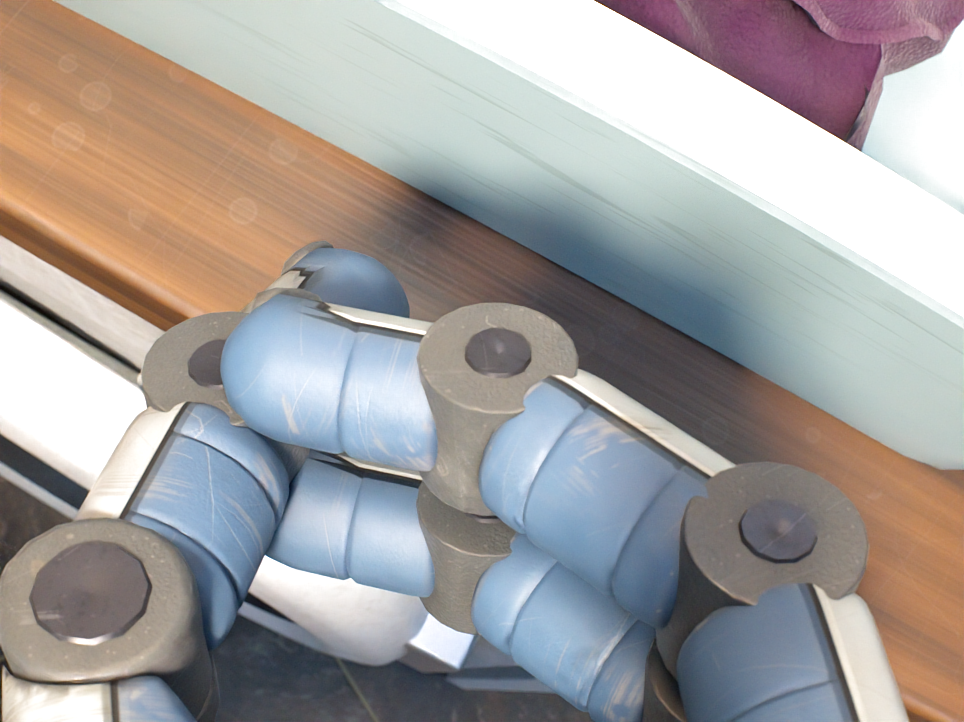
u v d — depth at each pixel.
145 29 0.287
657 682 0.131
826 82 0.299
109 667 0.115
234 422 0.140
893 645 0.301
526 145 0.242
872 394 0.276
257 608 0.881
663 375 0.308
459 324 0.137
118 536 0.126
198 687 0.127
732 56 0.288
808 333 0.261
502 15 0.179
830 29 0.280
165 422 0.139
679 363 0.310
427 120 0.255
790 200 0.179
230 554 0.132
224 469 0.136
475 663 0.964
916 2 0.293
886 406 0.278
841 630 0.109
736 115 0.181
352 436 0.135
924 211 0.183
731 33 0.287
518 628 0.142
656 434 0.126
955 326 0.217
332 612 0.631
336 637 0.669
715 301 0.272
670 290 0.280
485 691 1.263
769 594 0.111
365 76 0.249
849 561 0.115
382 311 0.158
